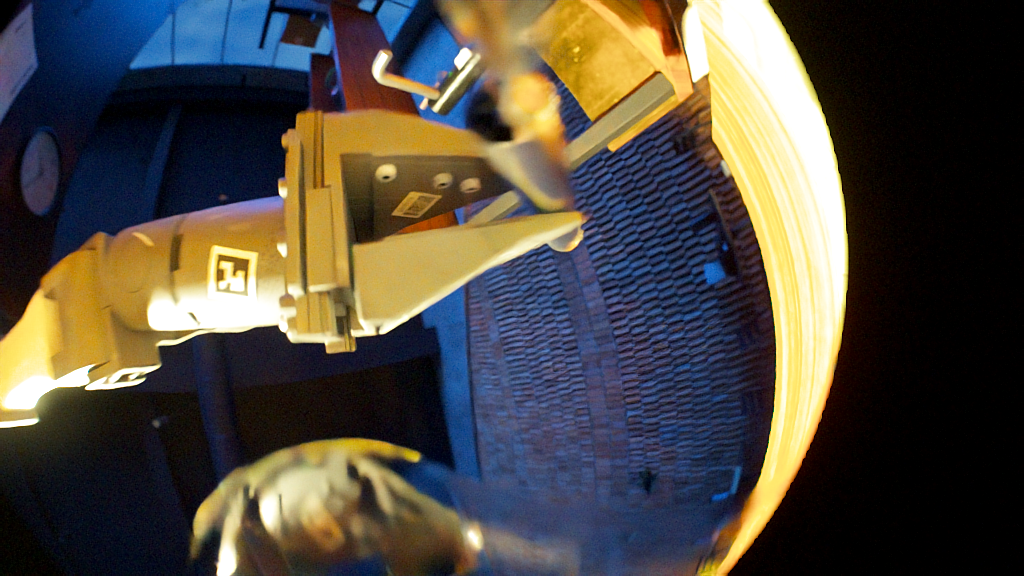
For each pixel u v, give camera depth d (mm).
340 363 3546
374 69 324
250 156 4358
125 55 1029
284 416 3221
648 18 96
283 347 3577
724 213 1090
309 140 92
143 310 95
